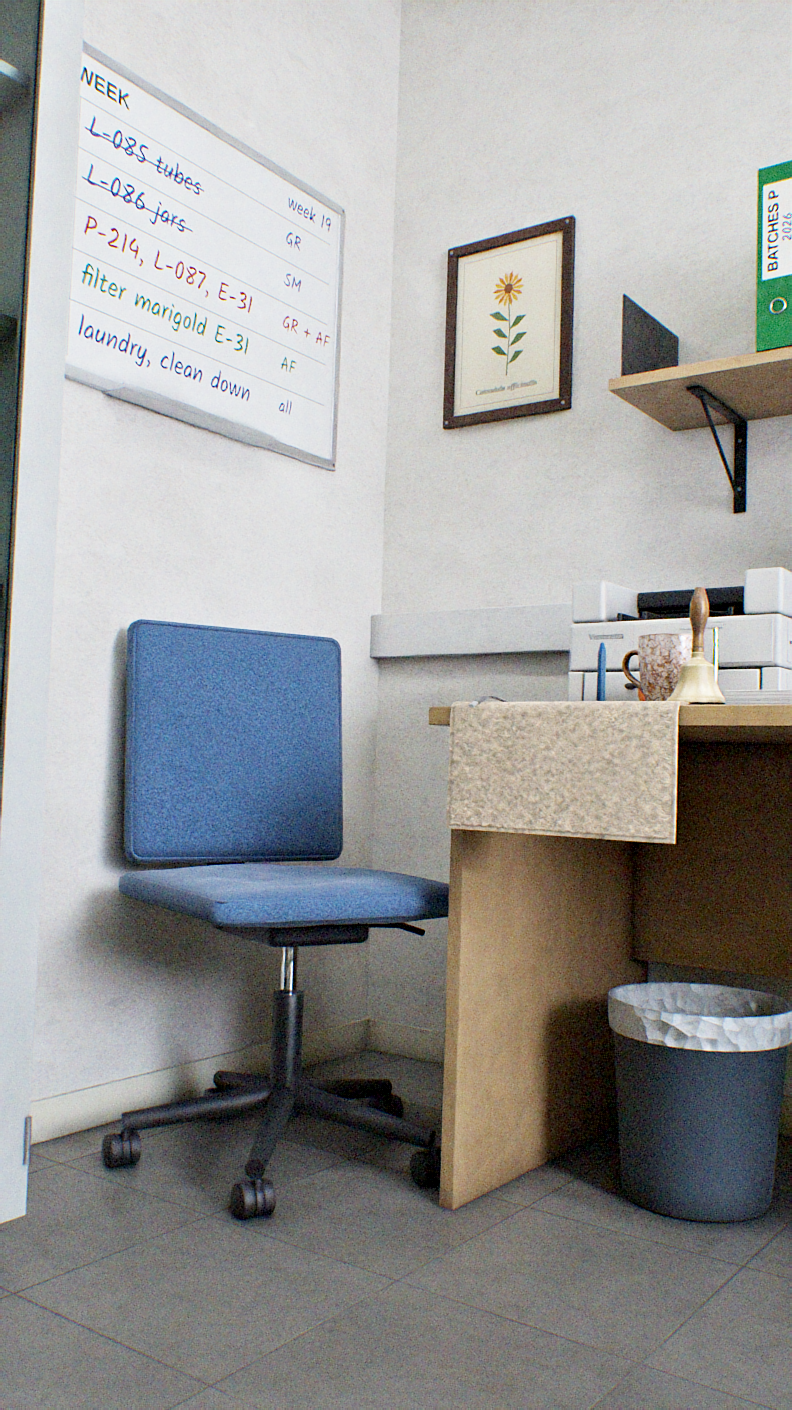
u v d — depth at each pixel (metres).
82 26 1.488
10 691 1.399
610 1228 1.671
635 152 2.447
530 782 1.632
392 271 2.807
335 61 2.634
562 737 1.608
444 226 2.725
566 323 2.499
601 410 2.458
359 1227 1.646
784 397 2.121
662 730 1.522
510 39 2.649
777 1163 1.976
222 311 2.324
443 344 2.706
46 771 1.991
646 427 2.395
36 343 1.431
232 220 2.348
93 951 2.070
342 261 2.629
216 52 2.327
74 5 1.477
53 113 1.451
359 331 2.702
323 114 2.599
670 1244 1.619
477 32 2.704
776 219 1.950
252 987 2.402
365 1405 1.183
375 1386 1.221
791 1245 1.627
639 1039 1.740
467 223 2.687
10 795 1.398
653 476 2.380
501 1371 1.260
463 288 2.672
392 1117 1.863
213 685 2.127
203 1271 1.485
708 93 2.359
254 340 2.400
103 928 2.089
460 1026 1.738
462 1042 1.742
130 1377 1.221
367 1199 1.755
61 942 2.015
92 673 2.072
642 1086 1.745
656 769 1.523
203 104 2.297
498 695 2.562
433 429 2.707
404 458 2.751
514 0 2.649
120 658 2.124
